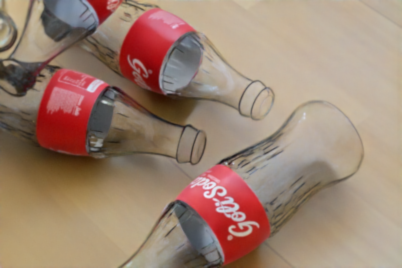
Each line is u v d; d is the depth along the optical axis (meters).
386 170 0.635
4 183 0.644
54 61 0.713
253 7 0.738
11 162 0.655
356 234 0.605
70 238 0.614
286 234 0.607
